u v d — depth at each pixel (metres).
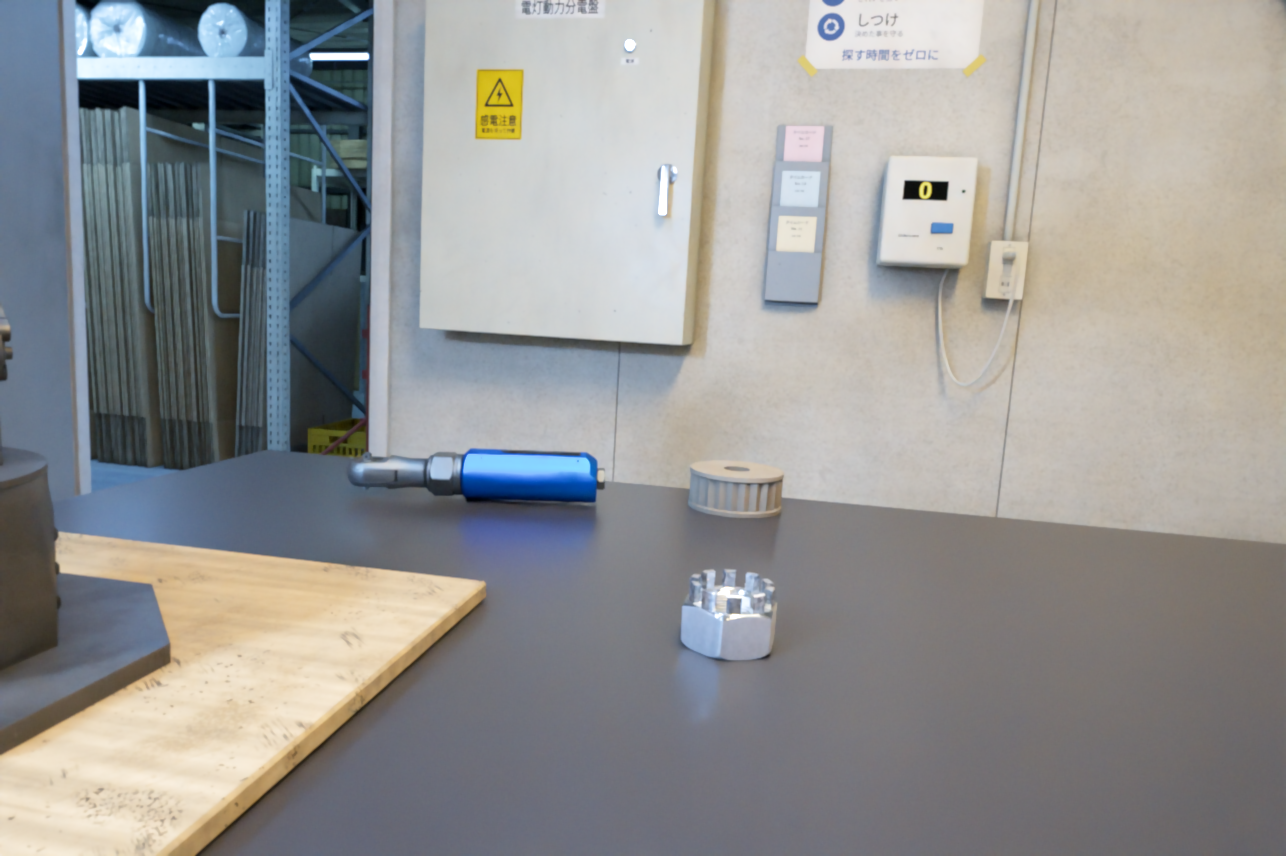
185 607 0.417
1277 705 0.402
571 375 2.052
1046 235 1.798
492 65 1.826
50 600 0.340
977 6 1.771
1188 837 0.290
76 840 0.239
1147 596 0.562
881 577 0.570
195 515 0.627
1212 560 0.665
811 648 0.439
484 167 1.858
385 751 0.316
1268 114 1.688
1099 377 1.811
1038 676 0.420
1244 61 1.685
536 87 1.812
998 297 1.795
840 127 1.856
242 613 0.414
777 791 0.304
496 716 0.348
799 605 0.505
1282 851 0.285
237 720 0.311
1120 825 0.295
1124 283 1.778
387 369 2.138
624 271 1.822
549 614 0.466
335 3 8.445
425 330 2.116
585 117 1.799
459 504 0.707
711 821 0.284
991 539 0.692
